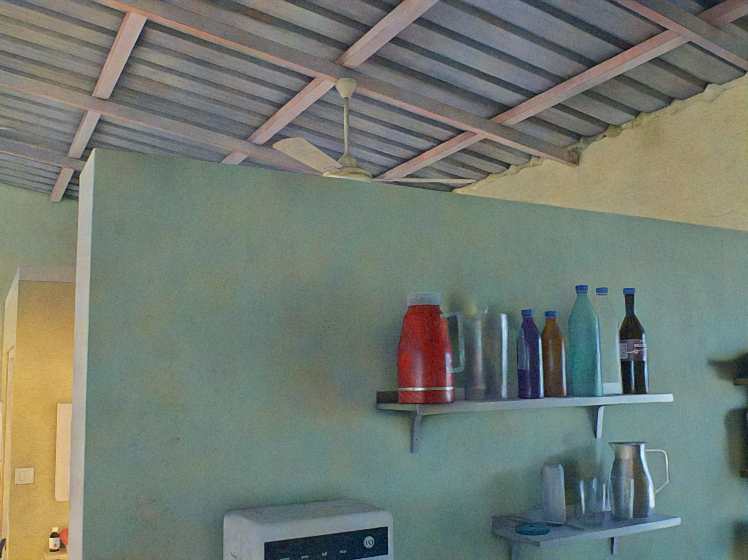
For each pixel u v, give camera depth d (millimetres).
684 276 2280
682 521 2141
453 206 1875
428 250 1820
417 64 3340
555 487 1815
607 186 3768
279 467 1563
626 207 3650
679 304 2252
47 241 6172
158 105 4124
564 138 3951
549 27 2920
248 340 1565
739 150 3109
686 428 2198
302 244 1655
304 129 4265
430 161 4360
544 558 1876
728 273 2390
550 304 1993
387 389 1714
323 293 1665
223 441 1511
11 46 3597
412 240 1801
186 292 1513
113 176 1470
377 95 3408
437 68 3355
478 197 1918
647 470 1918
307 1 2982
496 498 1826
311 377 1625
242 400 1542
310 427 1609
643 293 2179
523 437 1891
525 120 3786
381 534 1438
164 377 1470
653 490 1907
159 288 1487
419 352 1610
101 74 3745
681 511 2144
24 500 3938
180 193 1533
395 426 1712
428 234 1826
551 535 1712
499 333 1896
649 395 1882
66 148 5019
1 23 3378
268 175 1636
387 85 3415
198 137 4206
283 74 3586
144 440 1435
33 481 3965
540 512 1886
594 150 3861
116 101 4153
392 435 1706
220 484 1497
